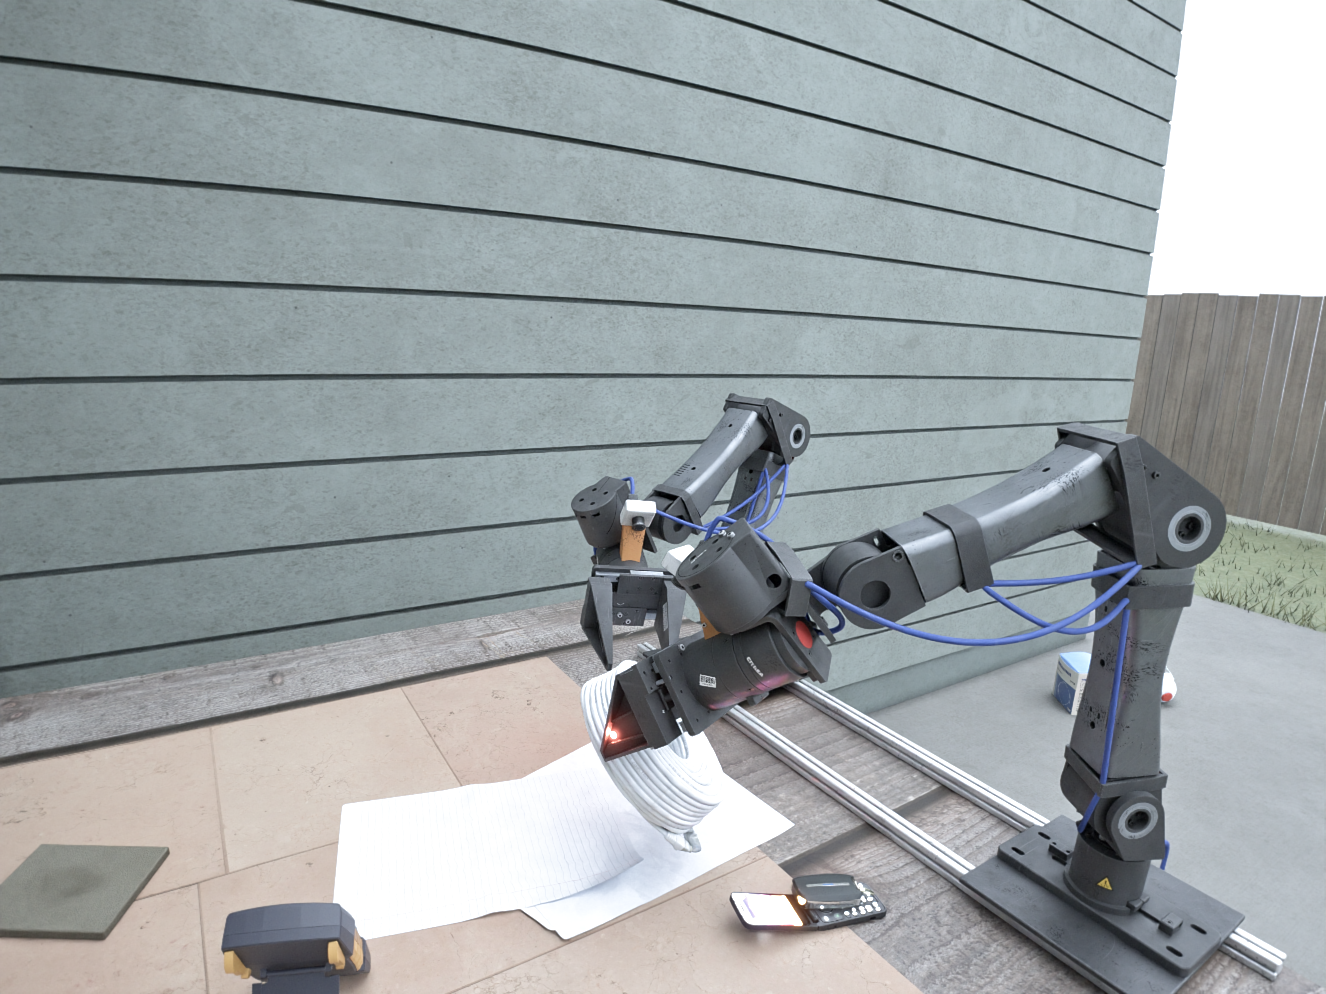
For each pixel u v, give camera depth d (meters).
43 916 0.620
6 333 1.166
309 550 1.496
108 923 0.621
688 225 1.790
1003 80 2.256
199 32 1.214
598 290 1.705
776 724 1.043
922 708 2.631
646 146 1.690
